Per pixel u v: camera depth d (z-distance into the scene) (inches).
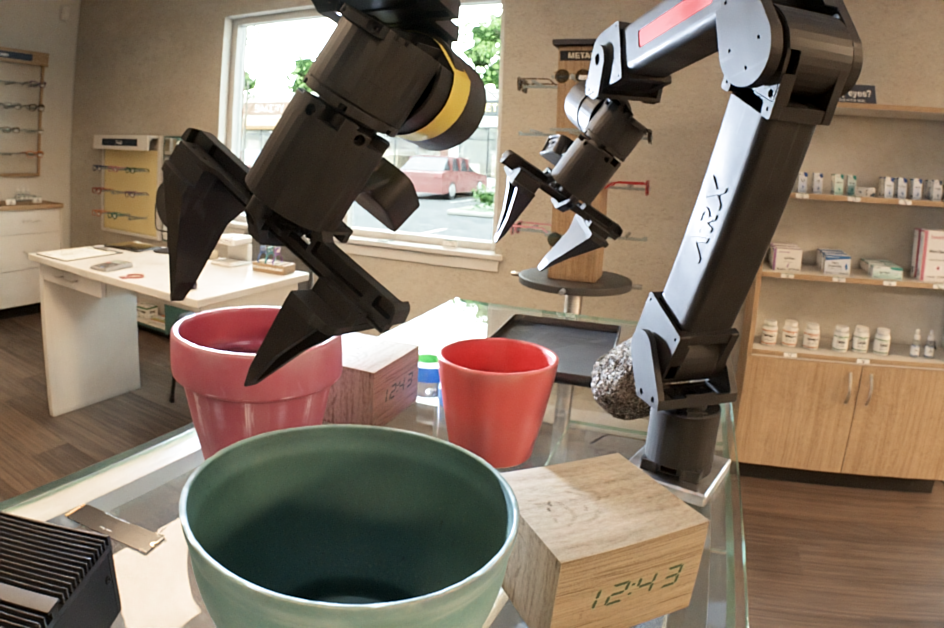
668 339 17.70
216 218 13.67
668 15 18.76
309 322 10.67
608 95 23.55
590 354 31.69
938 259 68.58
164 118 149.77
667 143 95.81
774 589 54.13
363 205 15.69
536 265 106.55
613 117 23.94
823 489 74.30
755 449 78.05
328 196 11.63
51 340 91.55
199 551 8.17
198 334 19.46
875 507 66.95
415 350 24.80
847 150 81.86
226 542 11.11
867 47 80.13
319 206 11.63
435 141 14.00
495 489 11.33
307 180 11.40
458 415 19.45
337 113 11.56
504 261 109.28
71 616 8.87
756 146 14.33
